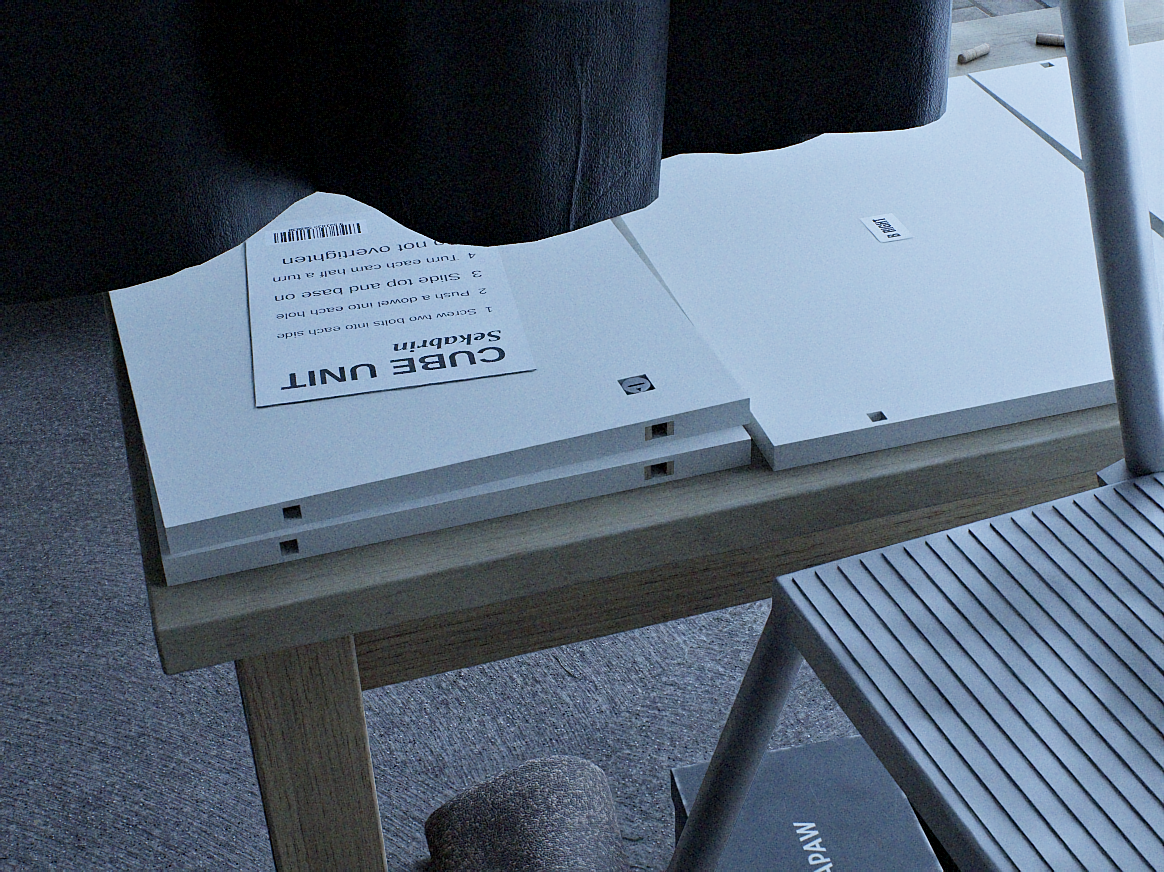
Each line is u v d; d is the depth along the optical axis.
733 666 1.891
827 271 1.050
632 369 0.938
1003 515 0.806
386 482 0.864
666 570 0.971
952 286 1.030
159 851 1.703
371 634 0.934
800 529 0.909
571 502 0.895
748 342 0.987
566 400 0.915
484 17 0.363
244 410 0.919
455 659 0.961
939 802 0.663
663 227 1.105
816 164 1.171
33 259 0.373
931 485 0.920
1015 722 0.694
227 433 0.902
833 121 0.414
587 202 0.397
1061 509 0.805
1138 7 1.424
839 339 0.986
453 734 1.821
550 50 0.372
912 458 0.915
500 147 0.379
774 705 0.793
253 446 0.891
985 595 0.757
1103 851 0.637
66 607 2.018
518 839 1.595
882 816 1.549
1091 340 0.974
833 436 0.909
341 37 0.384
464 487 0.881
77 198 0.368
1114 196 0.733
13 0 0.343
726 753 0.812
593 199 0.398
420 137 0.381
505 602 0.950
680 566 0.973
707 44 0.400
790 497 0.896
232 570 0.857
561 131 0.383
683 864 0.849
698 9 0.395
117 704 1.878
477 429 0.896
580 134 0.387
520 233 0.391
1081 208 1.105
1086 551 0.781
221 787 1.771
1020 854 0.638
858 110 0.413
